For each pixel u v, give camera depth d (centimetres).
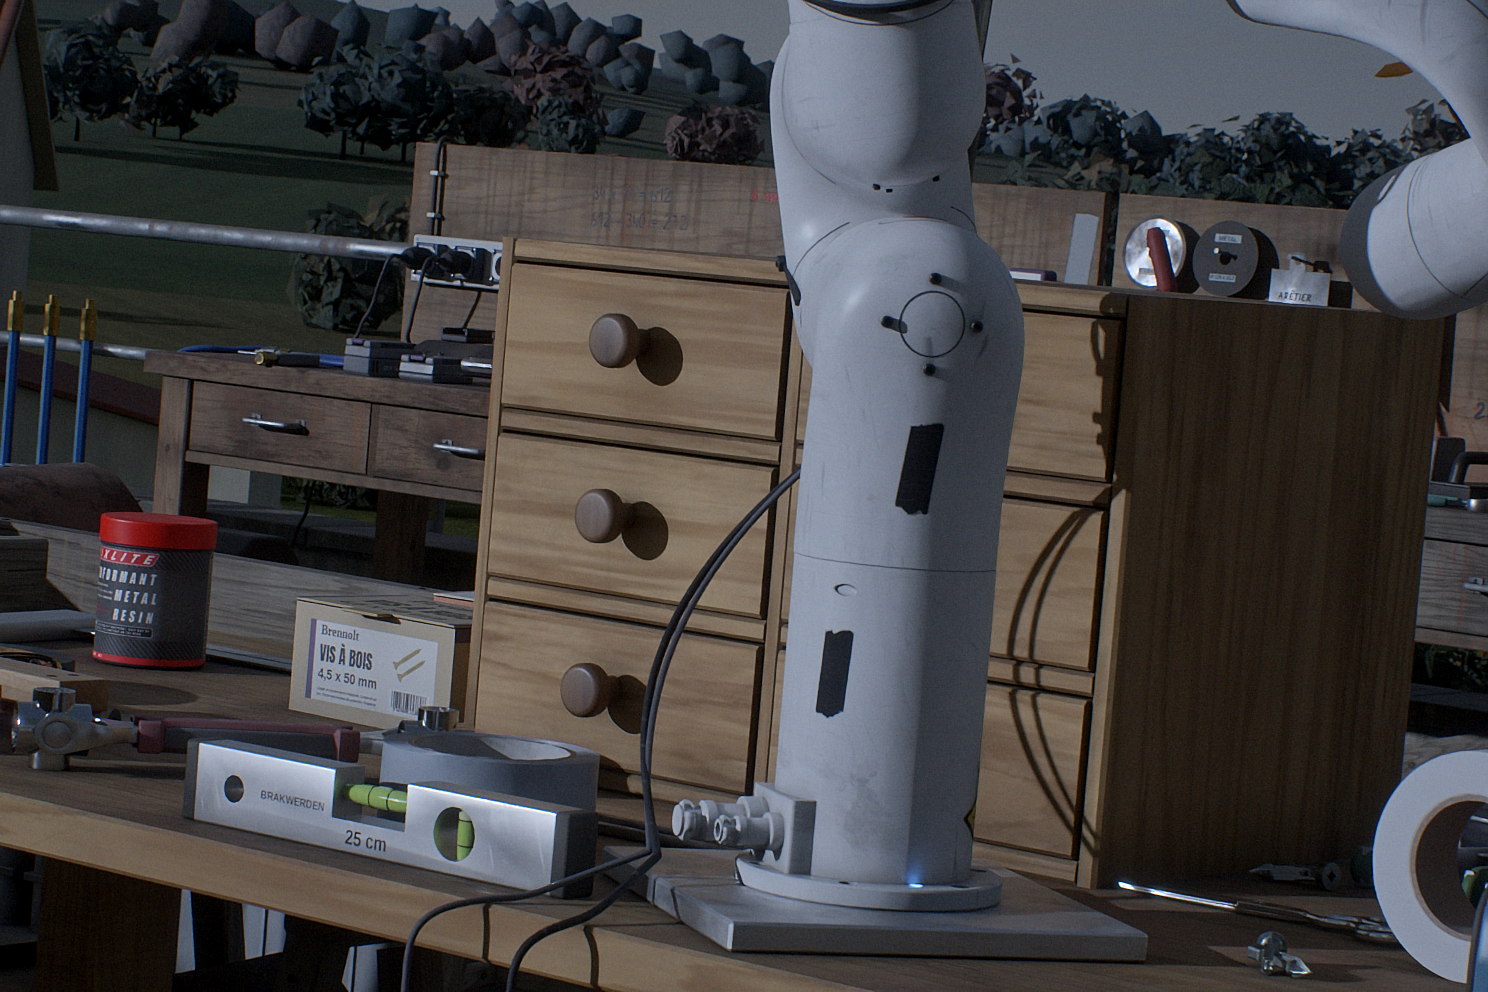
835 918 187.6
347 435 726.8
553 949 189.5
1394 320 228.8
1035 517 213.9
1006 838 214.9
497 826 197.4
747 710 225.8
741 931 184.6
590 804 209.1
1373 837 232.8
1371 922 205.5
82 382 612.5
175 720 224.8
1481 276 194.1
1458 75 189.3
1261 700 222.3
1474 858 222.8
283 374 734.5
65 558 322.2
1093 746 211.9
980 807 215.9
